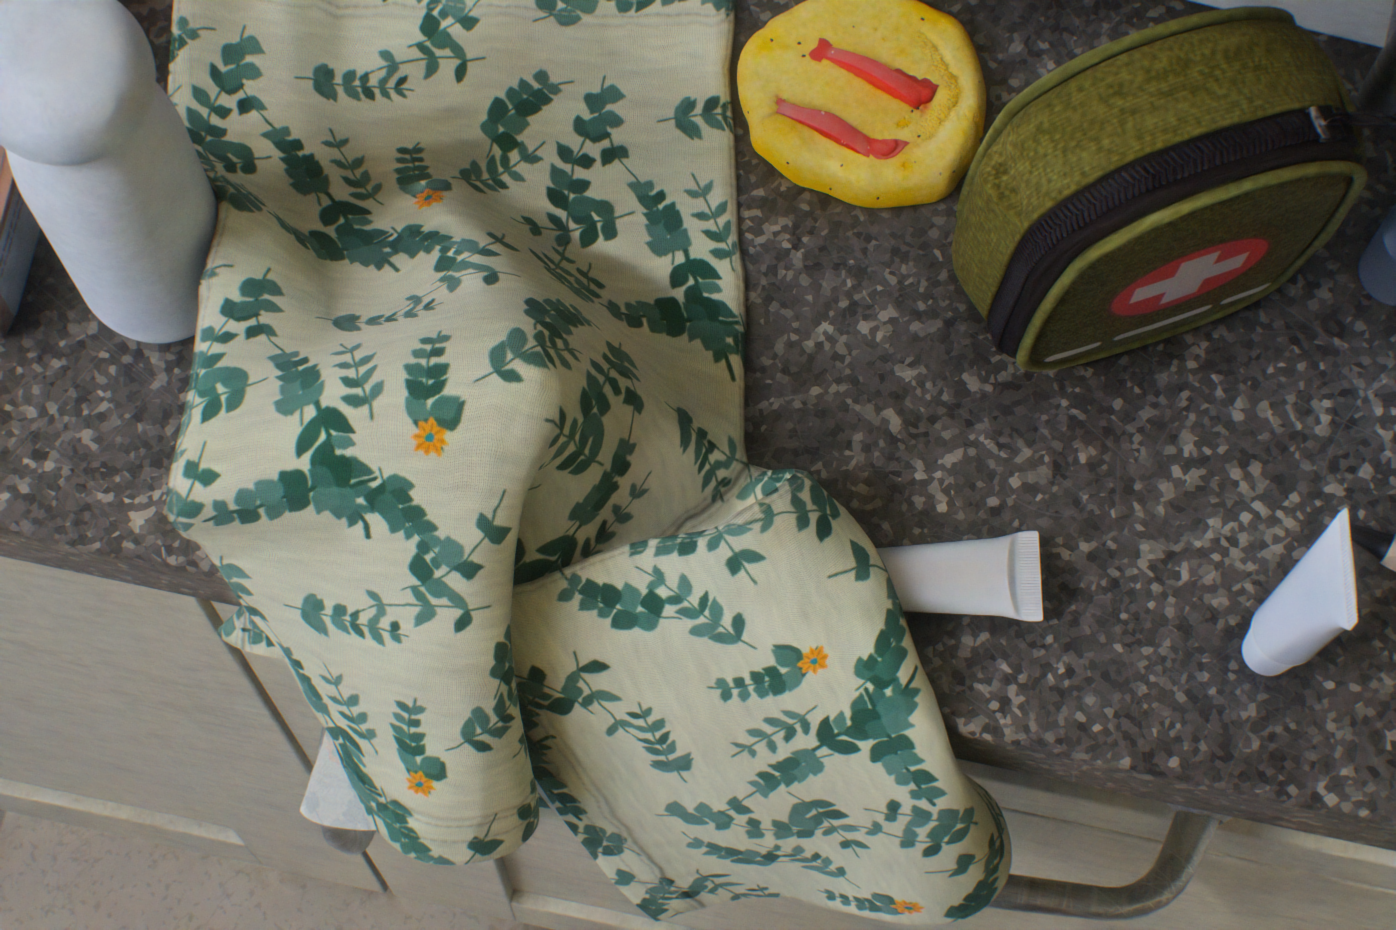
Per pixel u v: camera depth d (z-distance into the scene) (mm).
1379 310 732
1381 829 694
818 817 717
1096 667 698
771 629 676
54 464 712
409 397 630
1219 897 976
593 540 684
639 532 692
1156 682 696
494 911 1403
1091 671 697
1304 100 625
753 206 740
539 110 740
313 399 635
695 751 706
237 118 730
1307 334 729
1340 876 857
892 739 686
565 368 645
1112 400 722
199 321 665
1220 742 691
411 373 633
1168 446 718
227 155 722
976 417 720
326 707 690
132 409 717
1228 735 692
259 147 726
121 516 707
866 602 673
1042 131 631
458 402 630
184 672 948
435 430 630
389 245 702
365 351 643
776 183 742
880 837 717
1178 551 708
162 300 683
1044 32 759
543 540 673
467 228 695
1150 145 616
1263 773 689
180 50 729
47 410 717
